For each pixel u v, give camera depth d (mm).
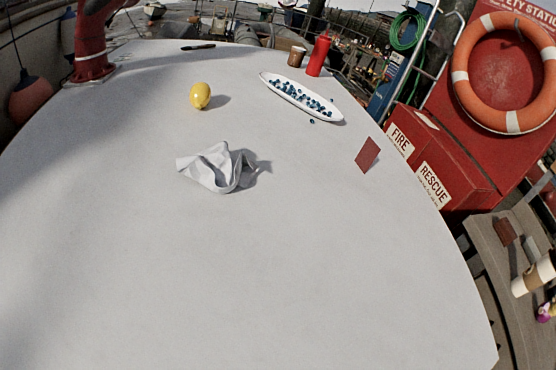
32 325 129
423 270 385
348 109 829
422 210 519
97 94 516
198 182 396
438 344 272
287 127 603
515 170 632
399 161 658
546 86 361
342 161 560
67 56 939
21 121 589
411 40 1138
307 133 608
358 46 3652
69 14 713
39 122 369
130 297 231
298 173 483
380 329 286
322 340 261
